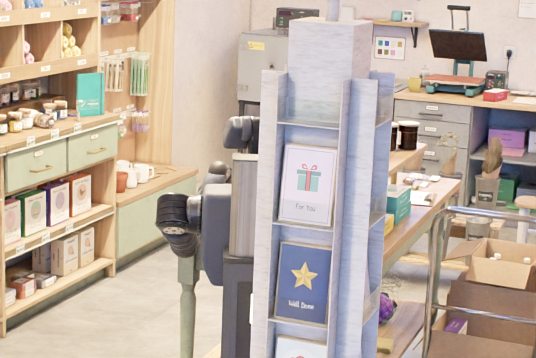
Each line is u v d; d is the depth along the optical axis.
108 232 5.594
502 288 4.144
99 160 5.319
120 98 6.298
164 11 6.309
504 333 4.159
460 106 6.879
